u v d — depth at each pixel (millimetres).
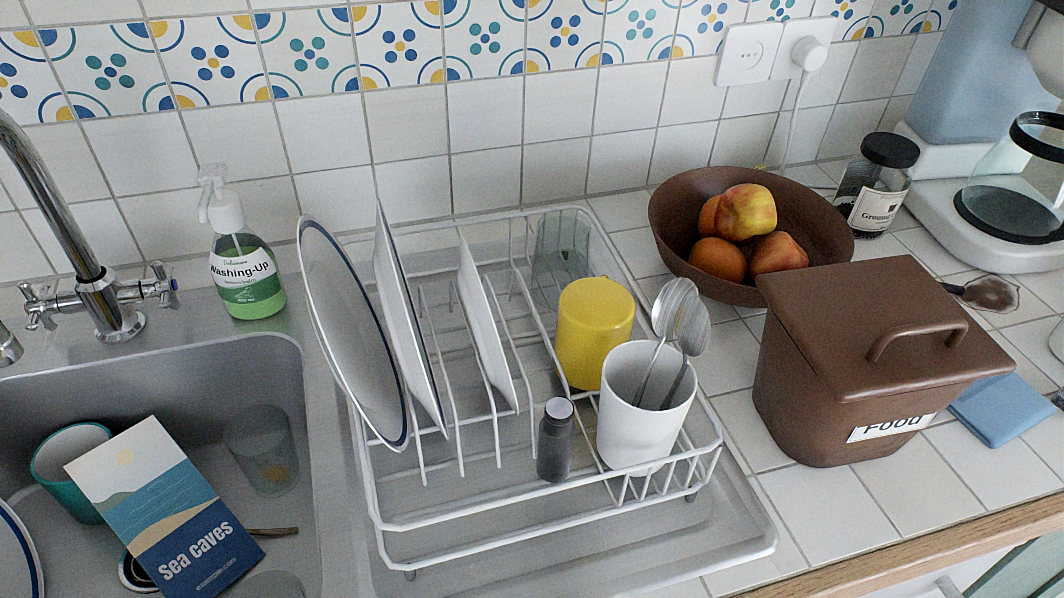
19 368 730
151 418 781
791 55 932
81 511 758
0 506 720
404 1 739
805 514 642
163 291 743
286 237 898
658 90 914
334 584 575
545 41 818
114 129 739
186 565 724
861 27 943
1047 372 784
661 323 619
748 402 737
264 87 756
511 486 653
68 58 679
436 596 577
